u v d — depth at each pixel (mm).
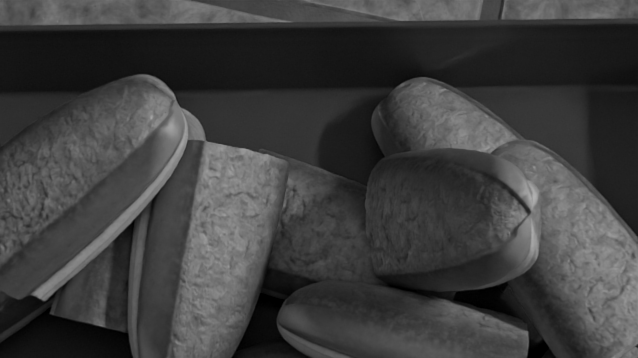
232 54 791
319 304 705
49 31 769
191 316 694
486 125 775
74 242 688
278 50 789
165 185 700
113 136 679
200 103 819
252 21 842
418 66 805
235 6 847
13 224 687
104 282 710
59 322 777
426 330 690
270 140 813
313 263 748
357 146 813
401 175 707
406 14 845
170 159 689
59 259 693
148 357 695
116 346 773
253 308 720
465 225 652
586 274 697
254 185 712
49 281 707
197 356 699
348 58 797
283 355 733
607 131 818
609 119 821
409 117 777
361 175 807
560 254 701
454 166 669
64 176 681
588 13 847
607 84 825
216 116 817
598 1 850
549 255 701
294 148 812
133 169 678
